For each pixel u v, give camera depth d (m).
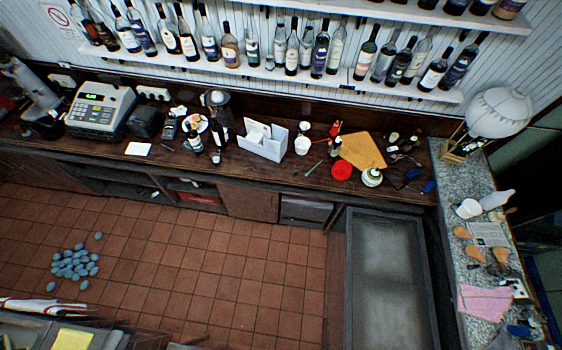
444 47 1.275
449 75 1.306
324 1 1.032
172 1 1.279
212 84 1.710
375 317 1.420
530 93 1.425
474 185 1.640
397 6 1.033
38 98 1.752
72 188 2.409
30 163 2.010
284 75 1.395
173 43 1.390
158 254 2.346
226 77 1.655
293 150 1.738
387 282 1.518
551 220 1.618
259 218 2.347
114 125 1.635
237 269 2.304
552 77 1.325
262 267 2.321
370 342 1.358
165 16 1.289
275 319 2.110
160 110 1.883
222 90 1.680
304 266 2.339
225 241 2.431
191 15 1.328
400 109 1.652
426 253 1.612
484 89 1.447
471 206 1.525
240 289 2.218
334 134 1.776
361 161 1.702
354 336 1.369
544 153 1.710
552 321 2.127
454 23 1.005
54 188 2.496
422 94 1.357
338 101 1.671
